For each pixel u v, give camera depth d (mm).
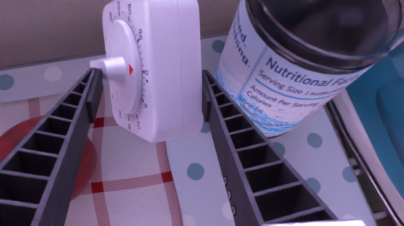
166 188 262
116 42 154
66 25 351
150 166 266
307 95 184
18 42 355
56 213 85
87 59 292
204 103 138
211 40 320
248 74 192
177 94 138
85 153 212
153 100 133
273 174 99
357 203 284
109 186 256
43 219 75
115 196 254
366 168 306
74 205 247
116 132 272
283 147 292
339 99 312
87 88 131
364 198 289
